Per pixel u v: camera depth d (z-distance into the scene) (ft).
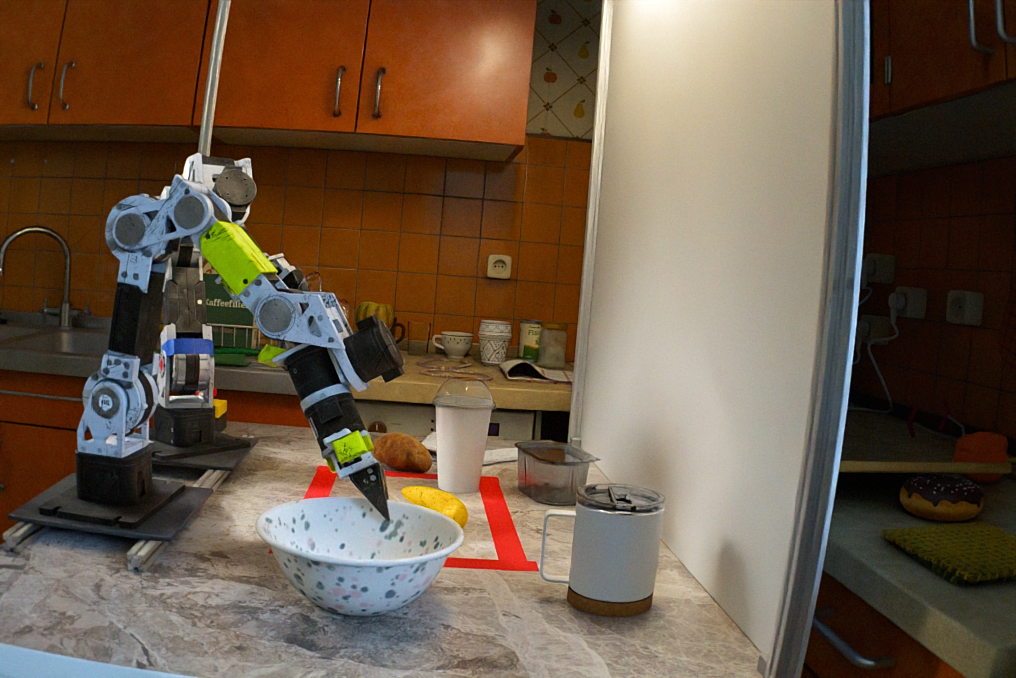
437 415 4.025
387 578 2.304
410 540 2.780
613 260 4.785
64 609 2.119
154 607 2.269
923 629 1.991
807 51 2.333
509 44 6.313
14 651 1.825
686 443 3.277
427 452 4.335
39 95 5.824
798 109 2.400
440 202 7.392
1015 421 4.224
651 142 4.100
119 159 6.958
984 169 4.626
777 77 2.561
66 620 2.052
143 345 2.880
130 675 1.875
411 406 5.618
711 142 3.198
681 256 3.517
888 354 5.737
